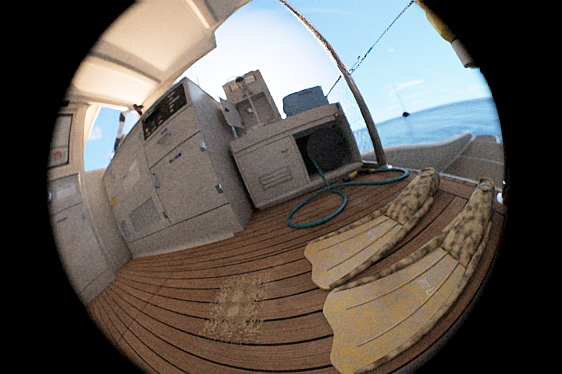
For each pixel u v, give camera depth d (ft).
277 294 0.817
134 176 2.189
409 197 0.892
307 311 0.602
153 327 0.436
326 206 1.935
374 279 0.570
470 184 0.468
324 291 0.704
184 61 3.679
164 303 0.813
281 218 2.192
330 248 1.054
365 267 0.696
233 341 0.462
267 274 1.072
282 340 0.442
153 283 1.206
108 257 1.716
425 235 0.605
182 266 1.612
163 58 2.769
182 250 2.273
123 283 1.135
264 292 0.871
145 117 1.928
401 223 0.837
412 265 0.483
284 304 0.710
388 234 0.845
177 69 3.884
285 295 0.787
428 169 0.919
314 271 0.887
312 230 1.502
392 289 0.439
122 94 2.642
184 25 1.850
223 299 0.873
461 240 0.261
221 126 3.024
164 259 2.036
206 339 0.461
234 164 3.057
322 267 0.892
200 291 1.012
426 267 0.395
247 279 1.069
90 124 1.821
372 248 0.820
